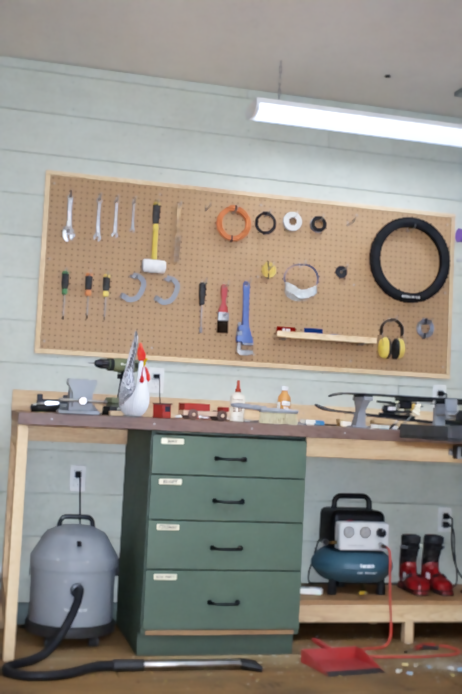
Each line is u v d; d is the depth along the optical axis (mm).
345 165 4684
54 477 4260
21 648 3764
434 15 3664
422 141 4398
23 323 4264
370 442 4027
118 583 4277
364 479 4619
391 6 3604
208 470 3769
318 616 4086
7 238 4267
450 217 4777
